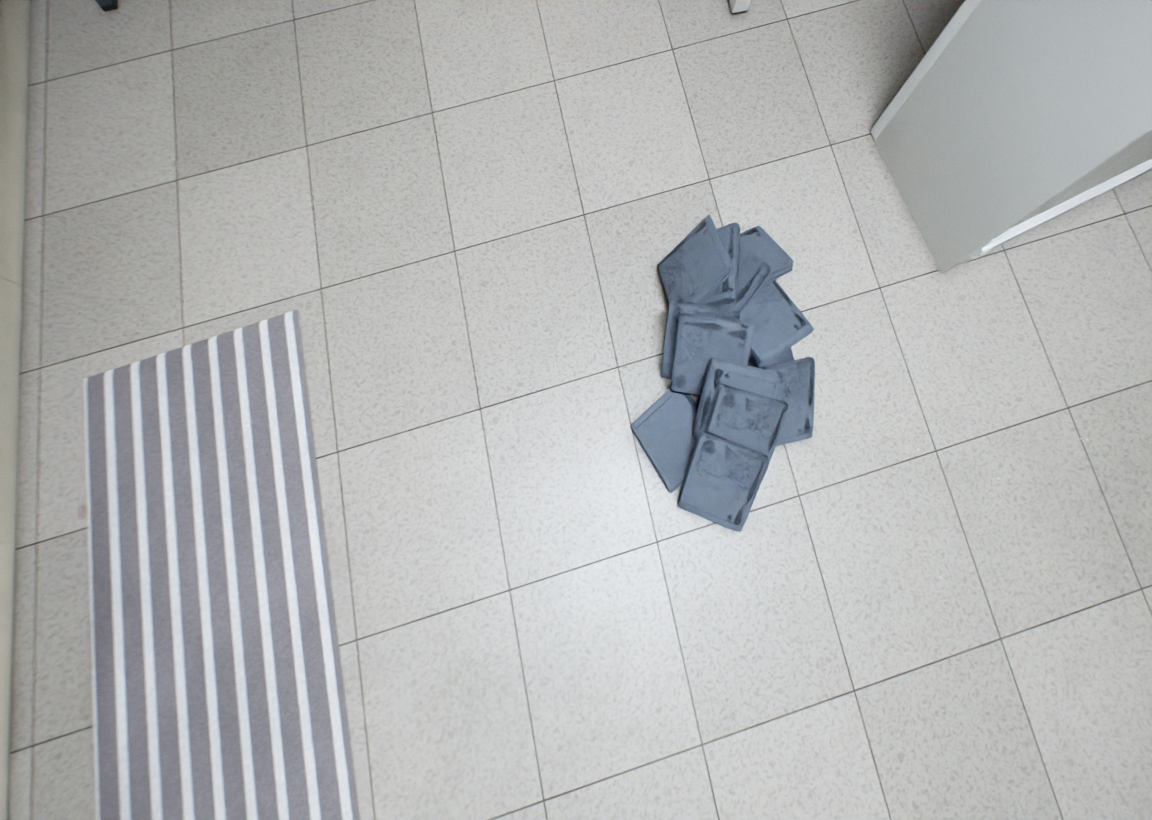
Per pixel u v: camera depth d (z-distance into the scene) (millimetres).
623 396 1017
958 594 940
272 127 1146
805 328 950
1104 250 1083
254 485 976
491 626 929
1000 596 939
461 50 1188
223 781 872
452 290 1064
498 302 1059
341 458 992
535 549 957
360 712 899
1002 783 876
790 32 1199
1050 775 879
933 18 1207
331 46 1191
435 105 1158
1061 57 745
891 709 900
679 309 931
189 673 908
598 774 879
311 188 1114
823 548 957
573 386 1022
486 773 880
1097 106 721
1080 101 739
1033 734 892
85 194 1111
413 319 1051
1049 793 873
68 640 924
